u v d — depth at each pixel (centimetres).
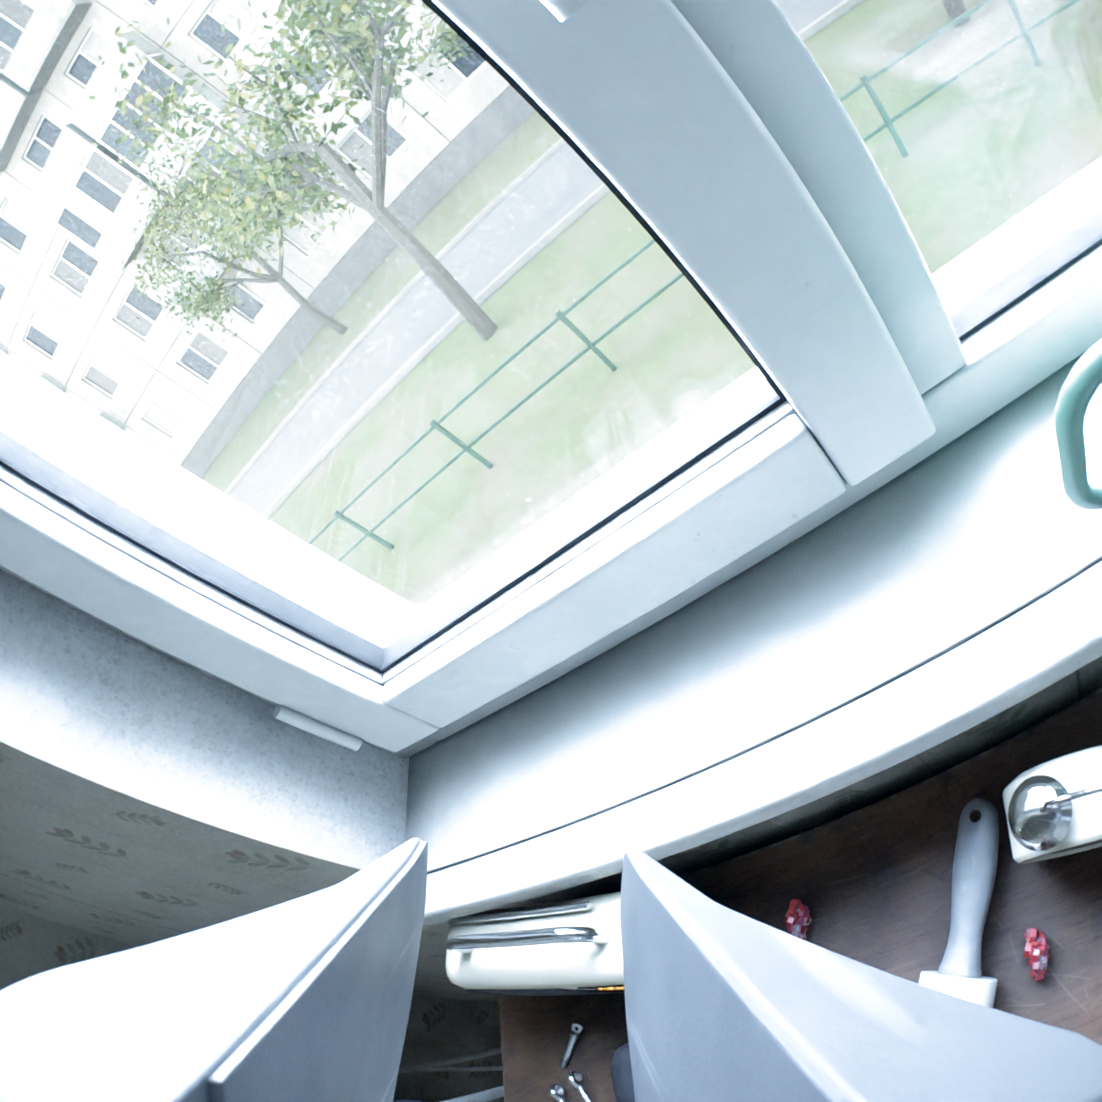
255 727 50.4
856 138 23.7
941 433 36.0
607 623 43.5
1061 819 25.2
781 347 29.1
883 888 40.0
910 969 35.4
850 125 23.3
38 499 34.6
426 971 94.8
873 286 29.0
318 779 52.4
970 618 31.4
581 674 51.1
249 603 44.1
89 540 36.4
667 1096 5.8
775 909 44.9
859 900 40.8
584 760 46.3
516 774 50.3
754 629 41.8
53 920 79.0
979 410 34.8
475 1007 132.4
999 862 35.2
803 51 21.0
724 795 37.0
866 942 38.7
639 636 48.8
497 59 19.8
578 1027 49.3
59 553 35.2
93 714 39.9
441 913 48.2
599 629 43.9
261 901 59.2
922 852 39.5
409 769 60.6
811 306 27.6
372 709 49.7
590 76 20.3
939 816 39.9
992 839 33.9
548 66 19.9
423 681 47.2
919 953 35.6
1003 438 34.5
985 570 31.9
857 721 33.4
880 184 25.2
